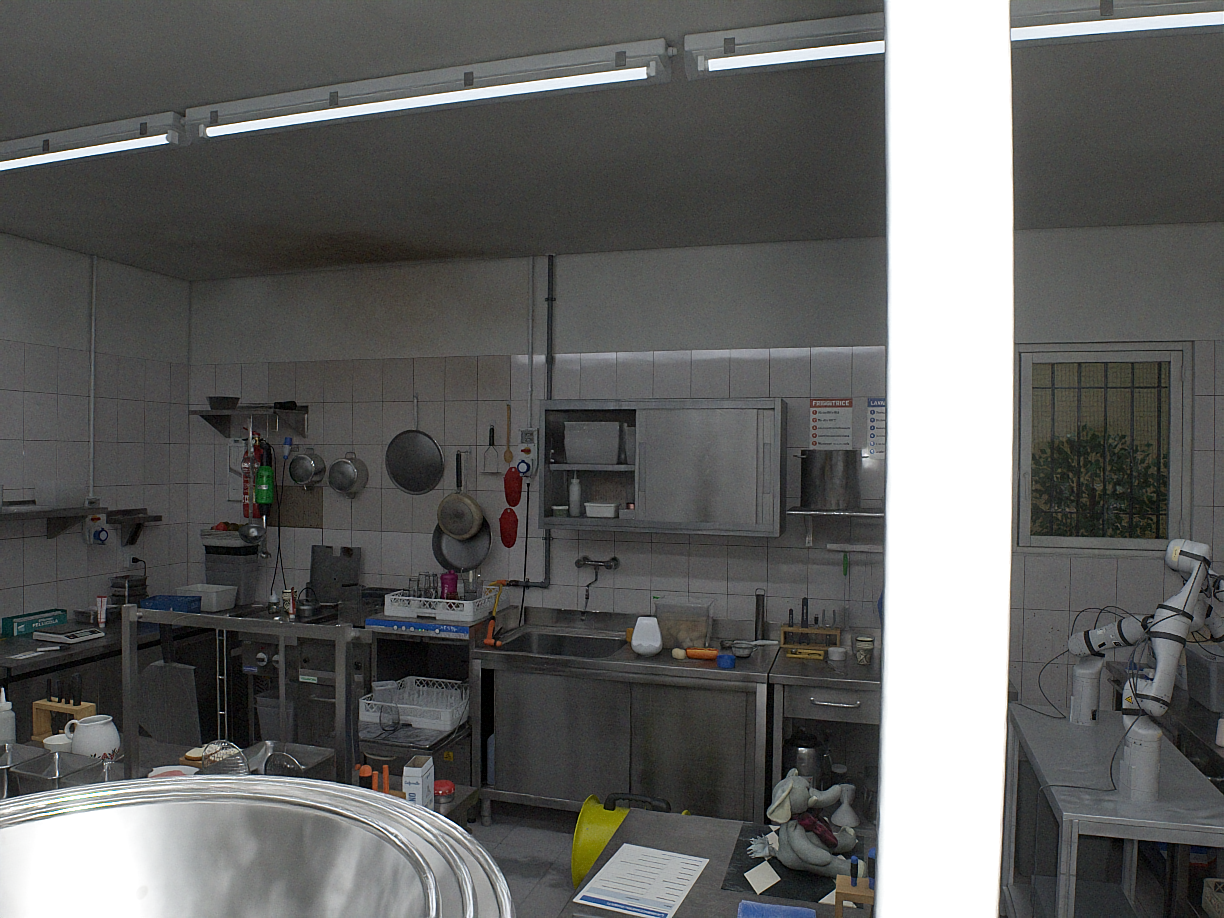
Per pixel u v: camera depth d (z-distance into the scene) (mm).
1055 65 2306
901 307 148
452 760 4125
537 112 2726
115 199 3641
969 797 142
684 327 4480
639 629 4011
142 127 2718
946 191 142
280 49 2284
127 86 2499
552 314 4693
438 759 4147
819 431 4278
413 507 4945
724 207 3754
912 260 146
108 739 2395
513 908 229
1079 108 2588
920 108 145
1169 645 2291
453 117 2769
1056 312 3958
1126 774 2320
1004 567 144
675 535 4496
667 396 4507
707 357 4445
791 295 4319
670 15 2103
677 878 1853
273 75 2445
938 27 143
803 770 3753
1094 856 3493
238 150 3062
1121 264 3874
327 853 283
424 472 4903
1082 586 3926
